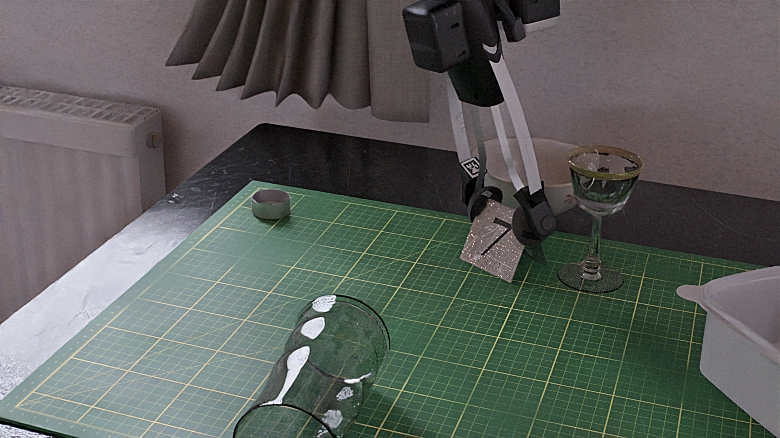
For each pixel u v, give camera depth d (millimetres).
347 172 1185
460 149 989
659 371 841
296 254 998
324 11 1272
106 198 1461
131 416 764
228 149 1233
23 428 750
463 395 802
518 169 1133
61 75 1531
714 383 823
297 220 1064
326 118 1426
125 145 1415
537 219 930
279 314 899
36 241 1531
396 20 1249
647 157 1311
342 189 1143
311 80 1327
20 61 1543
